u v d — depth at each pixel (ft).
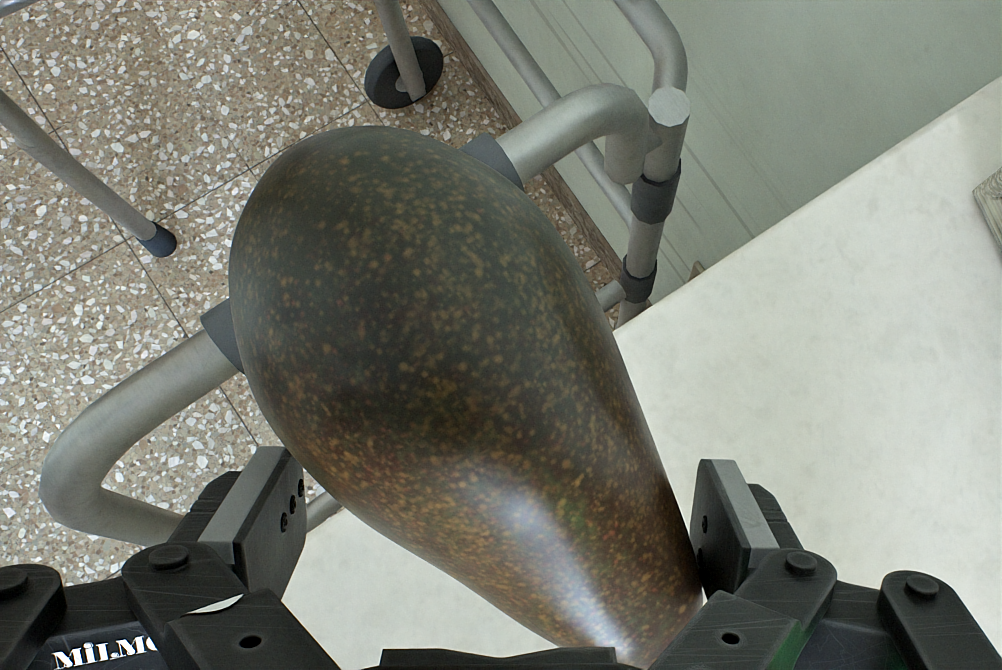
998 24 1.249
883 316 1.037
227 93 4.107
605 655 0.375
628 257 2.315
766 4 1.726
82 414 1.250
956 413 1.024
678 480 0.985
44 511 3.732
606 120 1.401
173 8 4.156
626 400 0.490
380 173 0.418
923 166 1.074
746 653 0.350
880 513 0.997
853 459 1.005
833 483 0.999
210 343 1.260
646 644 0.527
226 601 0.347
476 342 0.412
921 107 1.502
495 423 0.424
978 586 0.992
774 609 0.408
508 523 0.457
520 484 0.443
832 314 1.033
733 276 1.031
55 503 1.314
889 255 1.051
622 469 0.478
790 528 0.516
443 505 0.447
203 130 4.068
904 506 1.001
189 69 4.112
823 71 1.691
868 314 1.036
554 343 0.441
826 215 1.053
